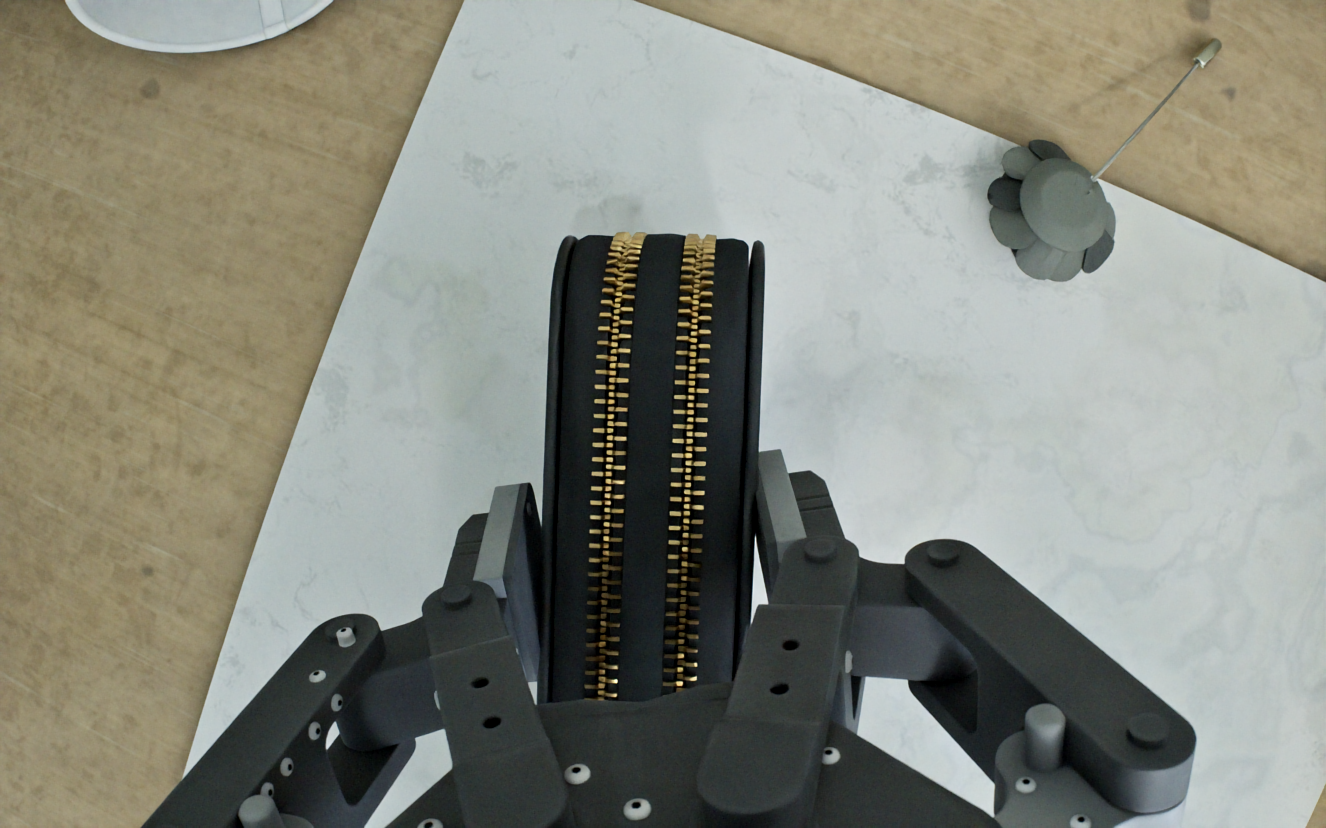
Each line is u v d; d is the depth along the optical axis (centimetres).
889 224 29.0
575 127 29.6
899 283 29.0
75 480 31.0
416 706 16.7
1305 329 28.2
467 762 12.4
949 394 28.9
